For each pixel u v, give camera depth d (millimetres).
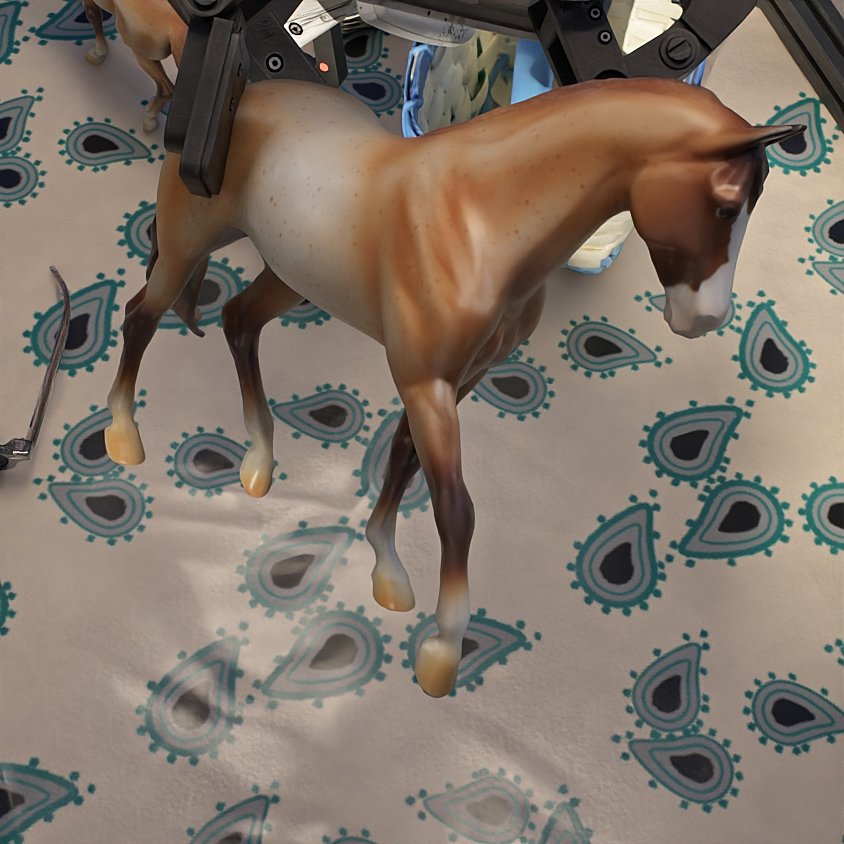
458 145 342
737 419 834
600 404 833
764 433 831
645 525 796
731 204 307
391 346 341
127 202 881
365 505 790
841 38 951
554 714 739
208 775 711
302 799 708
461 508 337
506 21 393
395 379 346
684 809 719
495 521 791
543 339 852
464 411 824
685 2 378
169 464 794
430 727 731
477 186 335
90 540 768
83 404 809
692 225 314
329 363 834
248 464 439
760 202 916
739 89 962
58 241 863
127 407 443
